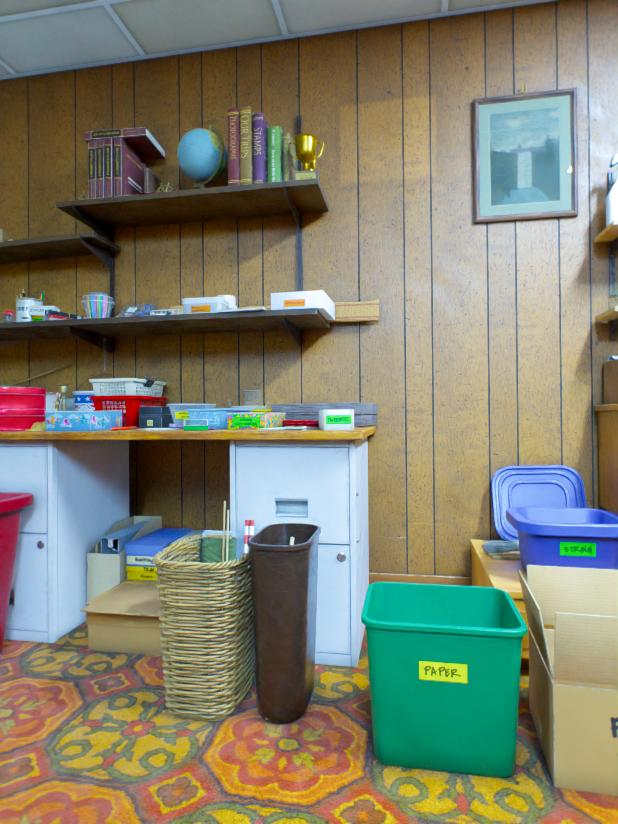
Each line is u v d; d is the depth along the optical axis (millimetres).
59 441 1658
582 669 962
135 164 2112
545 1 1932
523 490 1891
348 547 1455
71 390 2278
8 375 2336
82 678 1400
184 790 977
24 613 1638
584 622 947
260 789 978
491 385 1961
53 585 1624
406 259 2021
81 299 2272
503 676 990
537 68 1939
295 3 1935
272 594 1175
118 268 2242
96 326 1966
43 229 2308
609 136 1892
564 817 904
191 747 1104
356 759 1061
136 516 2085
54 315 2009
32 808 935
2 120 2349
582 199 1908
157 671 1435
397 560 2020
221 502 2151
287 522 1487
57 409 2124
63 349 2287
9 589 1547
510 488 1897
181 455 2186
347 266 2062
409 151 2022
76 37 2099
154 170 2214
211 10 1965
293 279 2102
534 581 1250
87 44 2139
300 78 2102
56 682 1380
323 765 1044
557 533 1385
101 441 1886
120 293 2239
